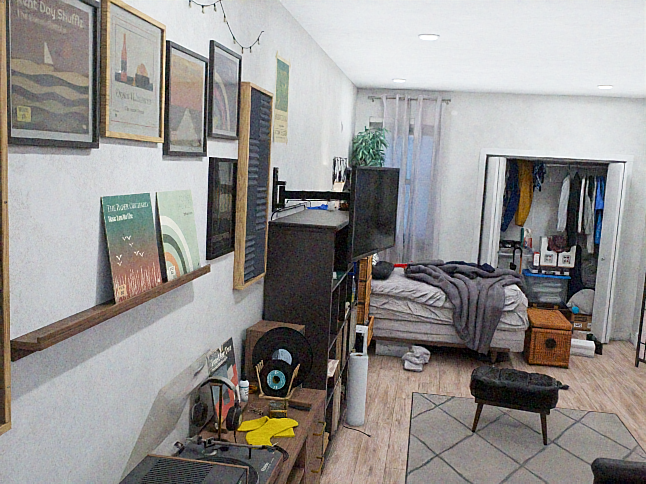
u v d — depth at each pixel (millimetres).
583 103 7026
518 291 5851
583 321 7591
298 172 4433
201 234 2606
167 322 2321
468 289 5830
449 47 4663
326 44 4802
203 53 2482
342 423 4503
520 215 7652
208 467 1768
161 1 2078
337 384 4308
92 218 1748
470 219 7370
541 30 3958
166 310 2303
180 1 2229
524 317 5819
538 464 4014
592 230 7398
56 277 1597
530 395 4259
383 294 5965
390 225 4398
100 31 1719
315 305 3603
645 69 5145
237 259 3067
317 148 5100
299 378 3062
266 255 3502
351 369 4437
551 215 7948
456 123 7270
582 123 7052
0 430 1345
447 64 5415
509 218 7744
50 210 1550
